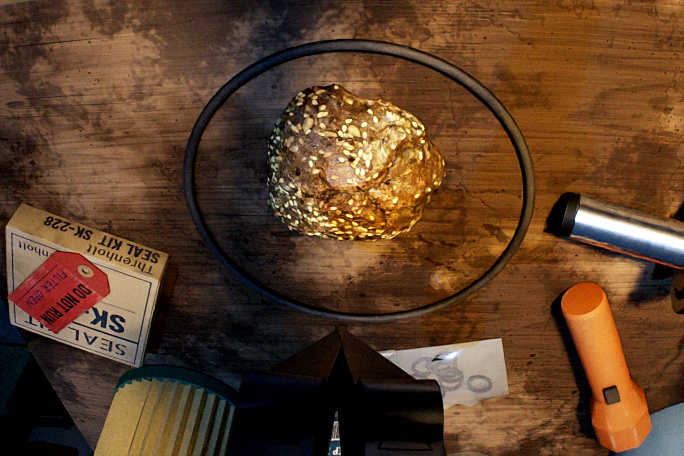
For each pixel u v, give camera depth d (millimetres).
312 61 389
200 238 490
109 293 494
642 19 350
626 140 404
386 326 536
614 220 404
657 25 351
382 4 362
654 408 593
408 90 397
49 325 530
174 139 434
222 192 460
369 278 502
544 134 407
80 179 463
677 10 342
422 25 368
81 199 475
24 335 598
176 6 371
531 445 643
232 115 418
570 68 376
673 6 341
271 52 387
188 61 395
